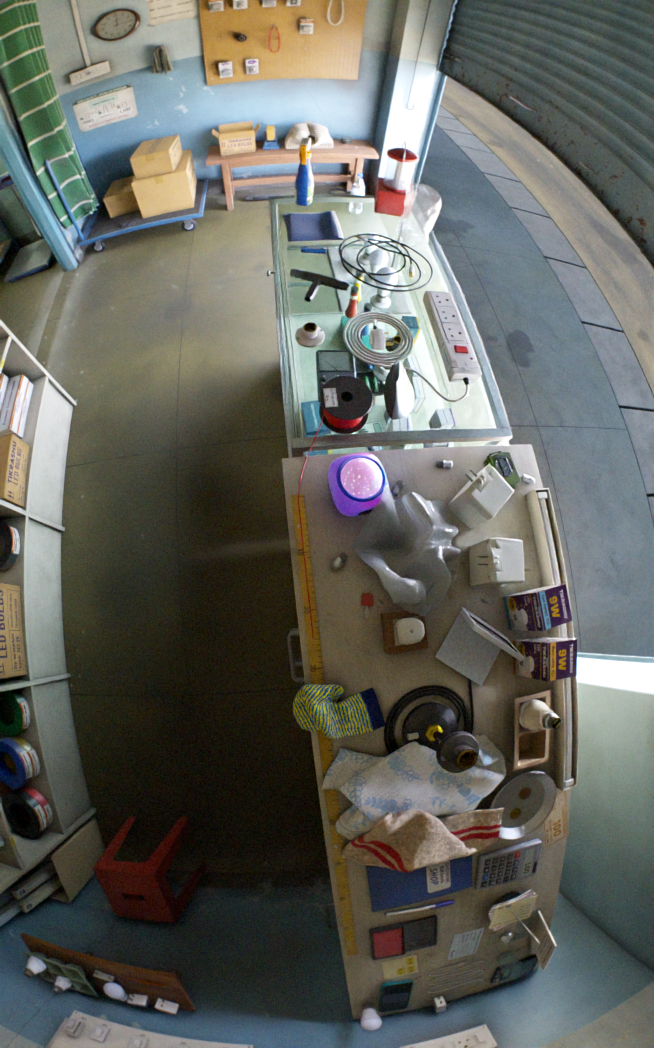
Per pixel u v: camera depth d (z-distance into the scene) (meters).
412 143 1.599
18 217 1.694
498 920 0.494
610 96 0.361
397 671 0.645
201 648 1.495
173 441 1.668
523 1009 0.330
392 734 0.617
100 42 0.584
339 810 0.587
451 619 0.667
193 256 1.927
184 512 1.604
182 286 1.869
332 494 0.652
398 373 0.684
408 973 0.485
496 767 0.599
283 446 1.681
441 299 0.773
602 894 0.587
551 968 0.450
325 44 0.941
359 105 1.444
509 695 0.641
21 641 1.161
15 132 0.784
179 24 0.641
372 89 1.308
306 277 0.791
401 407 0.718
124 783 1.350
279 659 1.500
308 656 0.645
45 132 0.914
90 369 1.739
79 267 1.915
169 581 1.543
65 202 1.435
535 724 0.559
